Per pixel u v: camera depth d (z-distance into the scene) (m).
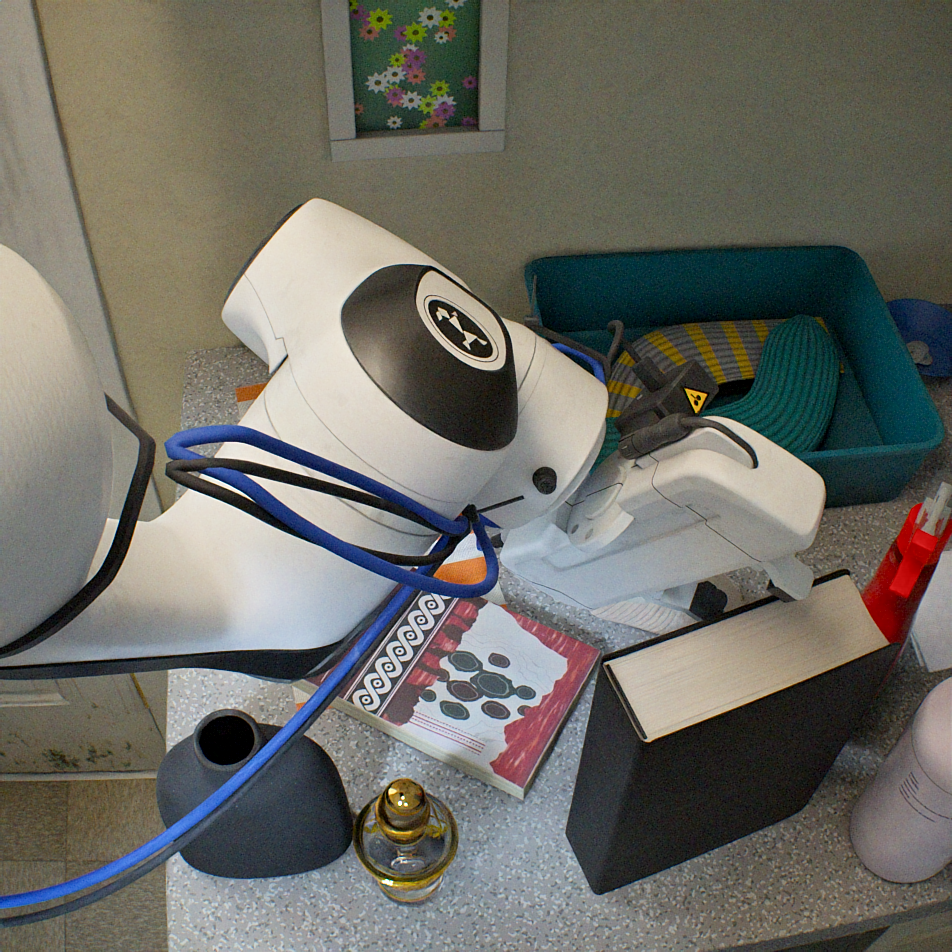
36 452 0.259
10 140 0.880
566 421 0.548
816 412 1.024
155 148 0.932
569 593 0.678
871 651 0.630
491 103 0.922
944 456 1.038
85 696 1.584
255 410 0.471
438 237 1.046
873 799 0.749
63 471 0.270
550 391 0.547
